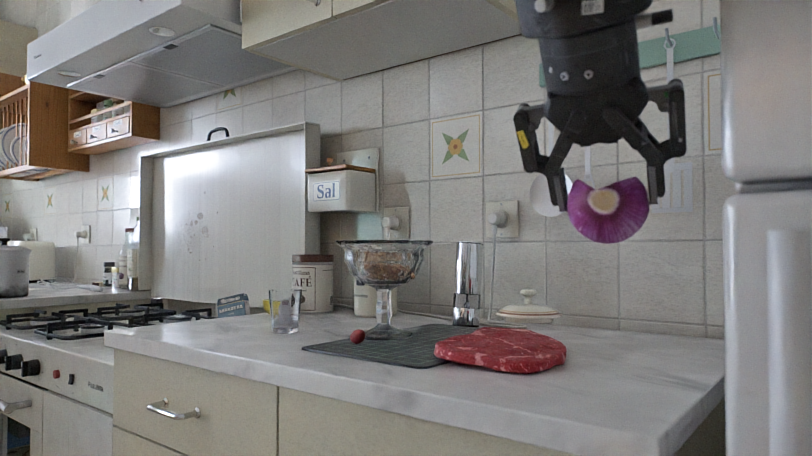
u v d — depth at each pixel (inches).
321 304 53.50
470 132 51.48
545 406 21.97
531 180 47.67
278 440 30.84
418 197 55.00
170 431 37.39
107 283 90.92
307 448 29.20
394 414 25.69
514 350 29.71
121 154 92.88
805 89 15.07
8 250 70.50
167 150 76.36
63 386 49.68
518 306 29.47
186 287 76.24
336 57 54.25
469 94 51.63
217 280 71.84
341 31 47.76
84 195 101.22
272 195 65.43
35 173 107.97
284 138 64.31
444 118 53.28
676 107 17.77
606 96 18.34
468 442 23.26
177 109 82.50
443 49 52.08
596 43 16.68
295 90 66.49
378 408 25.63
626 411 21.30
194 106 79.73
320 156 63.63
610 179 43.59
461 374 27.57
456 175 52.32
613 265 43.32
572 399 22.99
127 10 54.27
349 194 54.65
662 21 16.92
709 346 35.47
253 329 42.99
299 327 44.08
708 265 39.30
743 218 15.90
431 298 53.80
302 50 52.33
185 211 76.77
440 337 38.18
